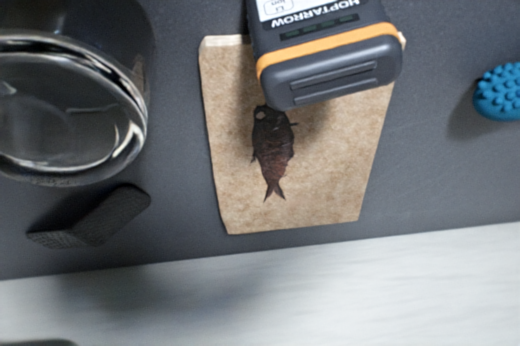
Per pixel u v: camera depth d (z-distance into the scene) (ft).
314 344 1.253
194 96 0.910
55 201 1.119
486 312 1.294
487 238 1.441
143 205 1.145
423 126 1.056
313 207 1.209
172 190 1.137
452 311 1.299
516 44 0.899
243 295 1.347
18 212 1.136
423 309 1.305
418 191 1.263
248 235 1.342
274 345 1.255
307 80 0.582
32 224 1.181
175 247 1.349
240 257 1.425
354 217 1.269
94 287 1.377
